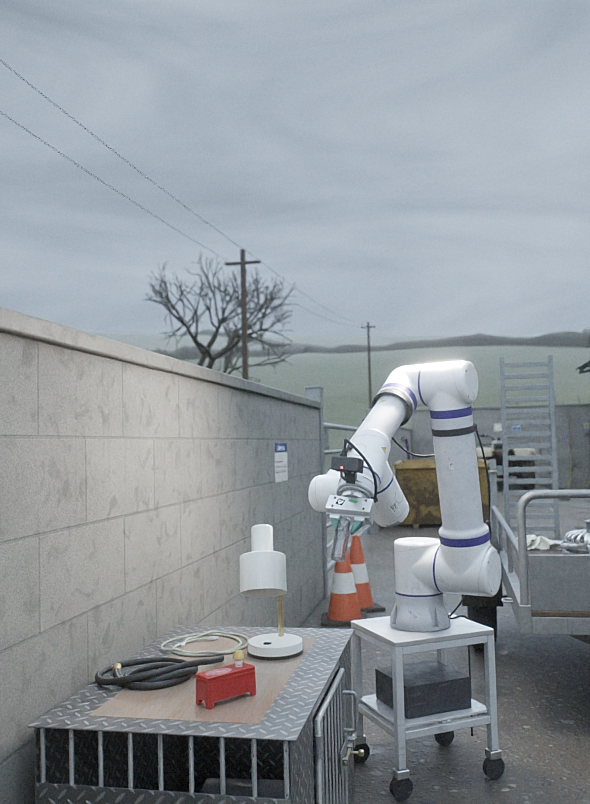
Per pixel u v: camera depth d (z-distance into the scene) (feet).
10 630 5.206
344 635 7.304
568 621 8.753
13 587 5.259
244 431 11.227
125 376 7.189
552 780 7.815
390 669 8.325
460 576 7.720
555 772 8.000
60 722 5.154
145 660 6.483
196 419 9.140
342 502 5.771
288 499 14.029
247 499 11.260
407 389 7.619
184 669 5.959
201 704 5.436
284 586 6.350
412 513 31.015
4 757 5.088
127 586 7.072
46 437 5.754
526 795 7.500
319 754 5.453
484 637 7.914
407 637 7.702
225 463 10.238
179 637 7.311
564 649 12.657
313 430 16.790
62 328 5.920
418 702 7.758
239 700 5.501
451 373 7.499
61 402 5.993
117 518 6.913
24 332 5.395
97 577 6.489
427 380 7.621
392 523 6.349
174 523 8.308
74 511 6.137
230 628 7.701
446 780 7.877
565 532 28.413
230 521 10.373
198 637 7.318
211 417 9.712
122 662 6.406
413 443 55.676
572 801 7.352
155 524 7.782
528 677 11.216
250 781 7.373
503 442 15.732
